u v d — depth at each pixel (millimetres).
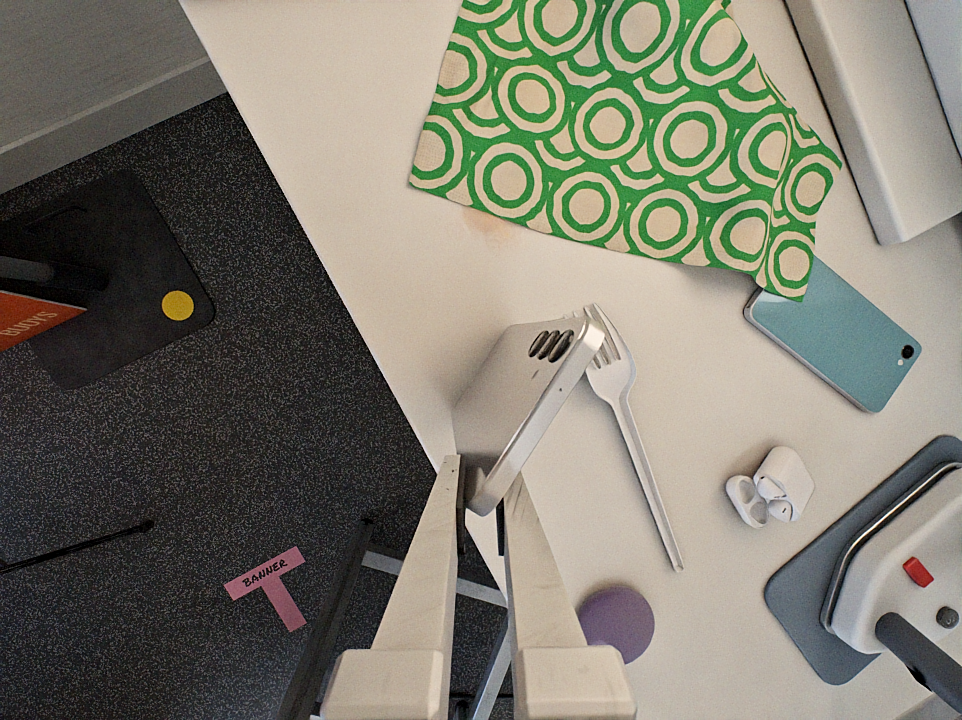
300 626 1038
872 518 328
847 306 311
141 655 1001
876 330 315
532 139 279
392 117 274
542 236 290
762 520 312
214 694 1026
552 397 128
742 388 314
